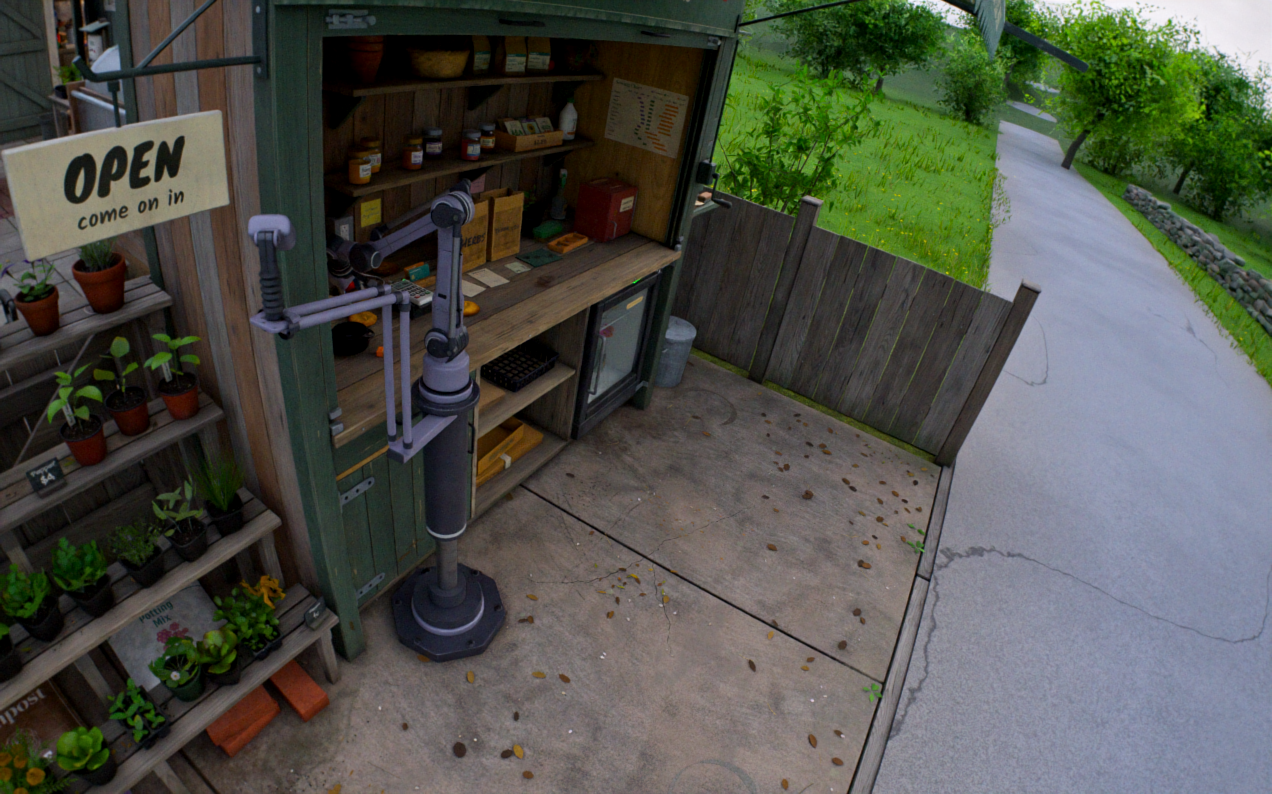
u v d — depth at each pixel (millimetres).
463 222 1291
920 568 2586
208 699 1308
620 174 2733
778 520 2700
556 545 2367
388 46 1817
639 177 2693
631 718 1830
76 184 727
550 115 2686
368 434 1582
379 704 1702
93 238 781
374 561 1816
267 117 955
